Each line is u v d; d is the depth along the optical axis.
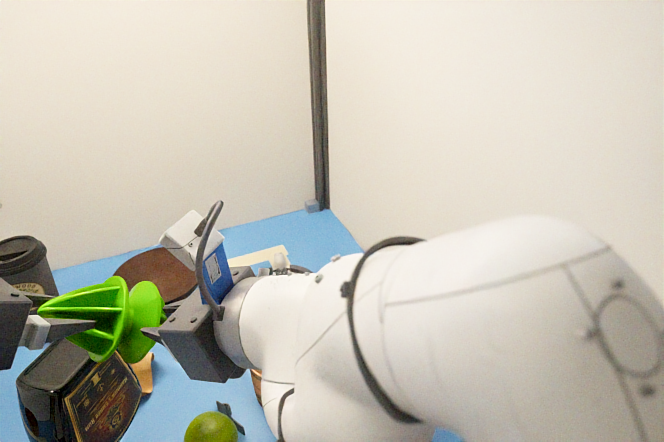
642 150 0.389
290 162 1.092
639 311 0.130
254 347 0.348
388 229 0.886
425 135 0.689
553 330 0.124
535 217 0.152
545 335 0.124
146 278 0.953
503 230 0.146
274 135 1.040
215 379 0.387
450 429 0.163
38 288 0.822
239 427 0.662
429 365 0.147
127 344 0.491
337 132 1.008
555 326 0.124
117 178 0.949
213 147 0.997
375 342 0.179
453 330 0.137
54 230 0.952
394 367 0.168
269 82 0.972
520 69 0.490
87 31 0.797
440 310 0.142
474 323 0.133
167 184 0.998
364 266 0.223
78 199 0.939
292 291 0.337
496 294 0.132
